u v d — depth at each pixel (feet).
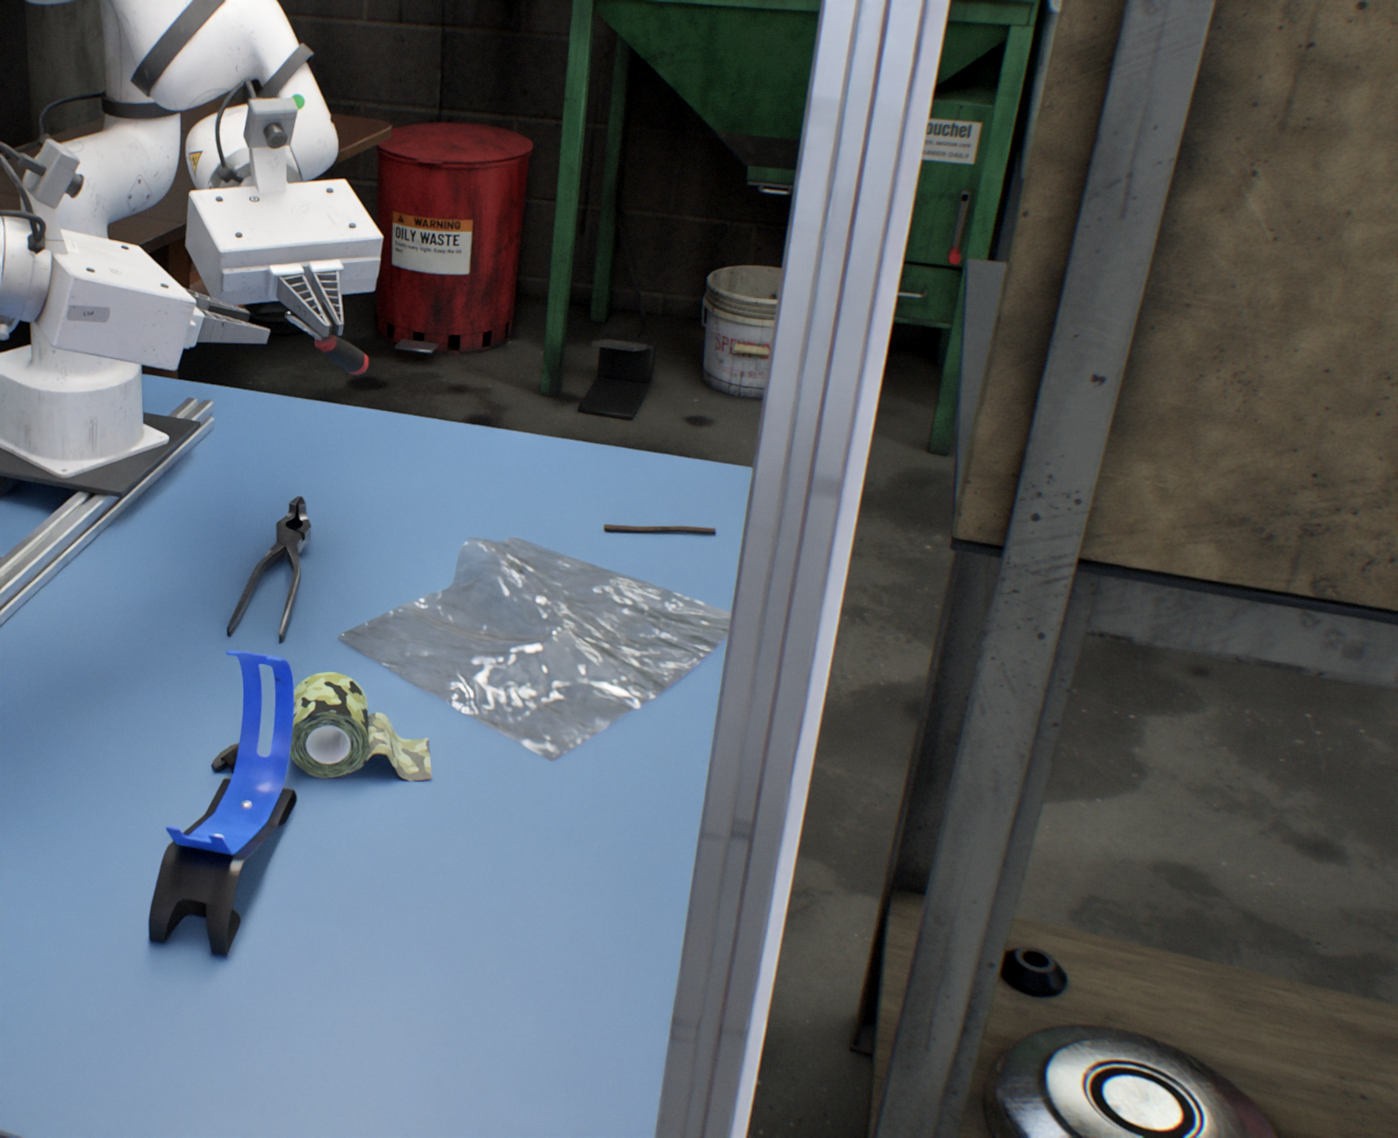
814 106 1.661
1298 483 3.084
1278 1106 5.035
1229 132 2.899
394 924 3.281
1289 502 3.103
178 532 4.846
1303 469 3.071
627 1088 2.893
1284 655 3.298
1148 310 3.063
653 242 13.408
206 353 12.769
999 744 3.442
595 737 3.889
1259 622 3.291
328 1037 2.999
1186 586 3.235
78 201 4.697
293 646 4.258
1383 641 3.218
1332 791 7.646
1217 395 3.076
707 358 12.194
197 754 3.812
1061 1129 4.777
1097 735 8.053
